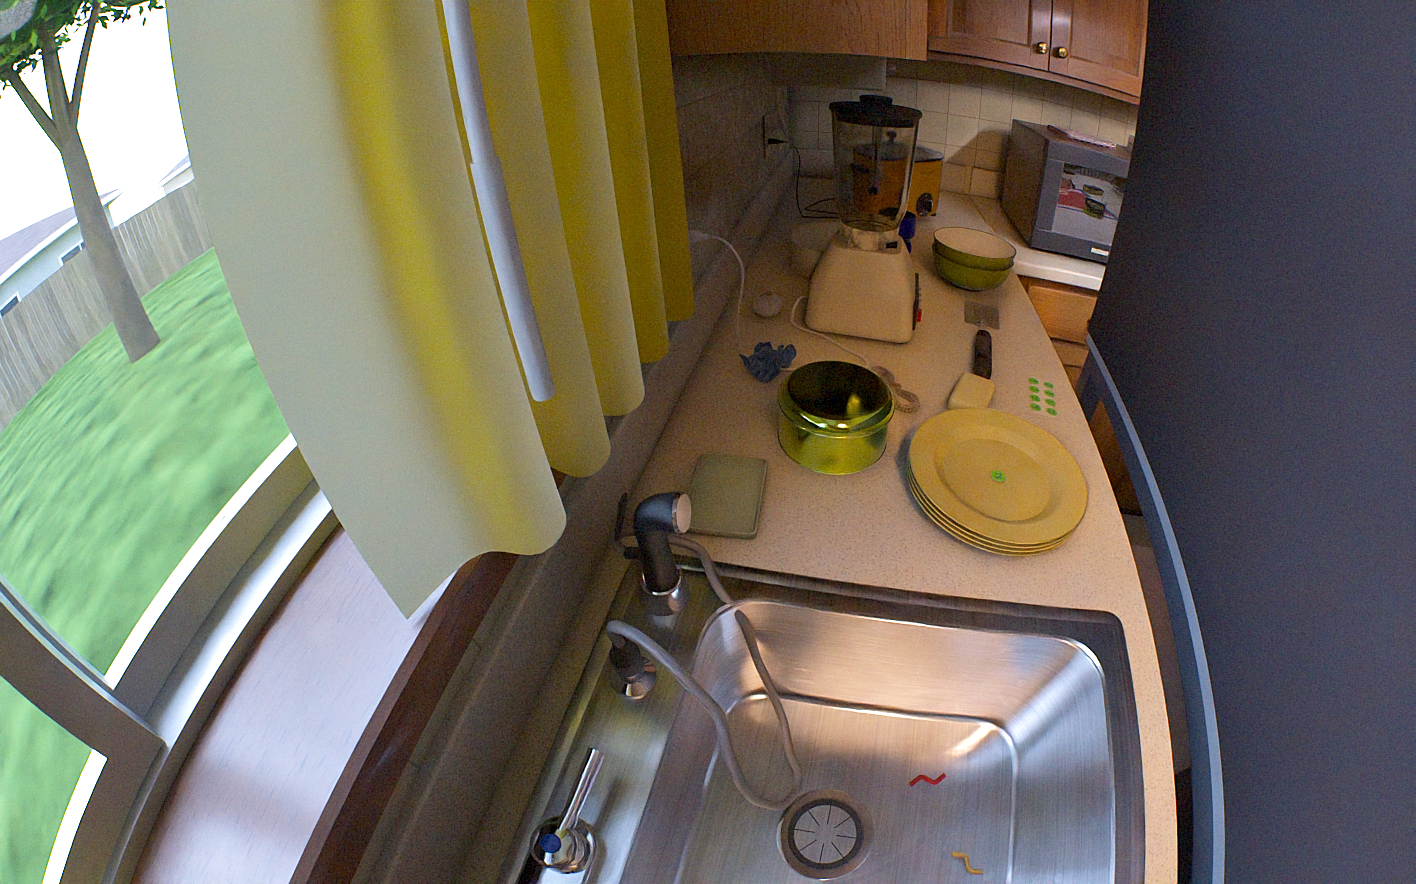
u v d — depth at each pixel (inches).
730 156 36.57
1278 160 11.93
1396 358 6.79
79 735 5.26
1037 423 27.28
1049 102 49.95
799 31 14.83
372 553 10.11
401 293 8.39
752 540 23.01
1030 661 19.06
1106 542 20.82
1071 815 14.62
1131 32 32.29
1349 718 6.85
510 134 8.76
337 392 8.43
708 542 23.10
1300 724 9.31
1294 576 12.02
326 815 7.91
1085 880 11.84
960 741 22.05
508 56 7.84
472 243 8.28
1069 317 47.10
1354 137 6.44
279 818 7.57
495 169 7.12
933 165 48.43
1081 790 14.72
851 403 24.51
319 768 8.61
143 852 5.75
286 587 12.15
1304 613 10.93
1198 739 15.95
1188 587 20.20
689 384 31.78
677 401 30.63
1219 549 17.84
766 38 15.29
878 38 14.26
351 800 8.54
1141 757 13.38
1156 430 25.84
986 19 38.23
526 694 17.29
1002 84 50.78
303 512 13.71
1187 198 21.03
